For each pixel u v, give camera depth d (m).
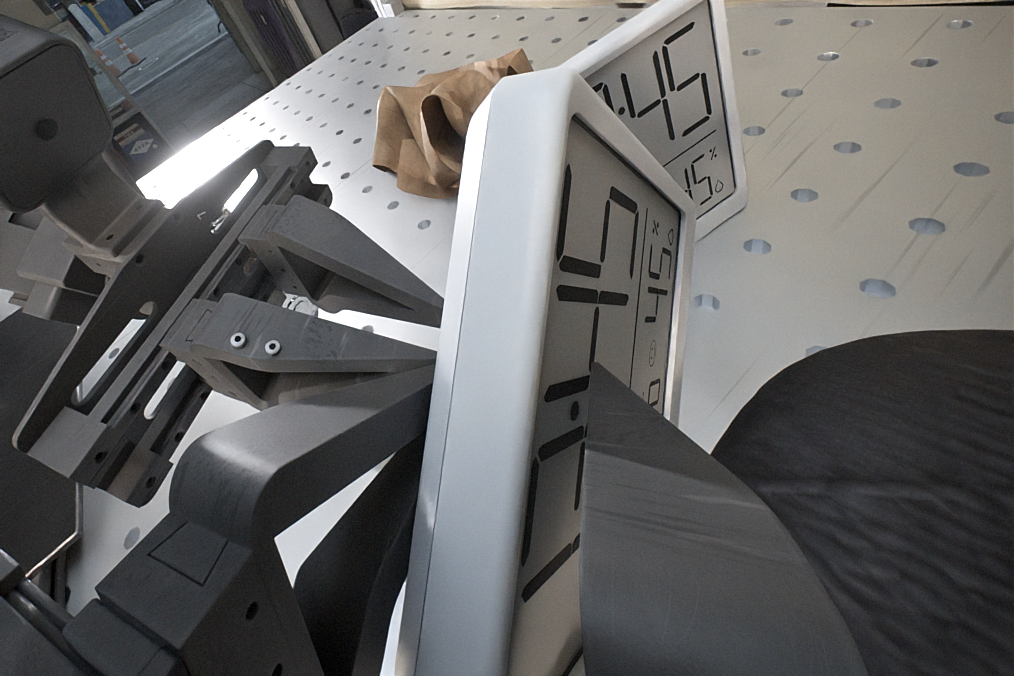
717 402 0.218
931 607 0.088
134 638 0.055
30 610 0.066
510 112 0.087
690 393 0.225
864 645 0.089
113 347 0.462
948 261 0.221
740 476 0.120
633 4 1.169
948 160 0.255
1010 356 0.115
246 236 0.178
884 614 0.090
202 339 0.136
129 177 0.221
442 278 0.347
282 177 0.204
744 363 0.225
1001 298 0.202
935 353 0.122
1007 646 0.081
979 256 0.217
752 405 0.134
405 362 0.136
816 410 0.122
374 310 0.173
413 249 0.384
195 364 0.152
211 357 0.140
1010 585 0.086
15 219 0.220
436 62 0.649
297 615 0.067
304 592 0.087
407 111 0.443
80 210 0.165
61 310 0.183
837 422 0.117
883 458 0.108
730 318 0.242
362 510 0.095
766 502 0.113
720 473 0.057
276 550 0.065
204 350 0.137
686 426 0.216
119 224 0.172
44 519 0.302
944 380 0.115
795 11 0.404
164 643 0.054
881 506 0.102
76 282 0.180
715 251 0.273
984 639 0.083
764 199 0.284
